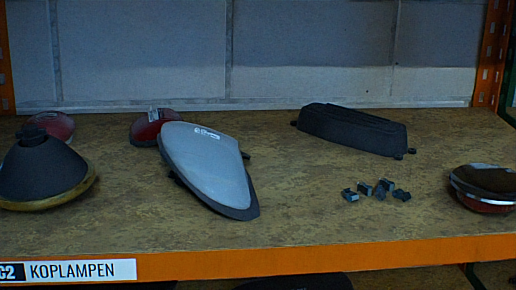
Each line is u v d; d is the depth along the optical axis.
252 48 1.229
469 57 1.305
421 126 1.221
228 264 0.817
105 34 1.174
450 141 1.159
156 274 0.807
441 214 0.910
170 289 0.929
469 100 1.352
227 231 0.847
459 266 1.497
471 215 0.910
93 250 0.790
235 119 1.214
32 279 0.783
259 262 0.823
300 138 1.143
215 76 1.240
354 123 1.111
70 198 0.860
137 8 1.164
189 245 0.812
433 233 0.861
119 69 1.205
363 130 1.098
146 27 1.180
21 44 1.156
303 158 1.066
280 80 1.264
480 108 1.331
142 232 0.835
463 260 0.874
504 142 1.166
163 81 1.228
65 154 0.881
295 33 1.230
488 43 1.287
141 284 1.269
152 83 1.226
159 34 1.190
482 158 1.096
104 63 1.195
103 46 1.182
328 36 1.242
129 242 0.811
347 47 1.257
